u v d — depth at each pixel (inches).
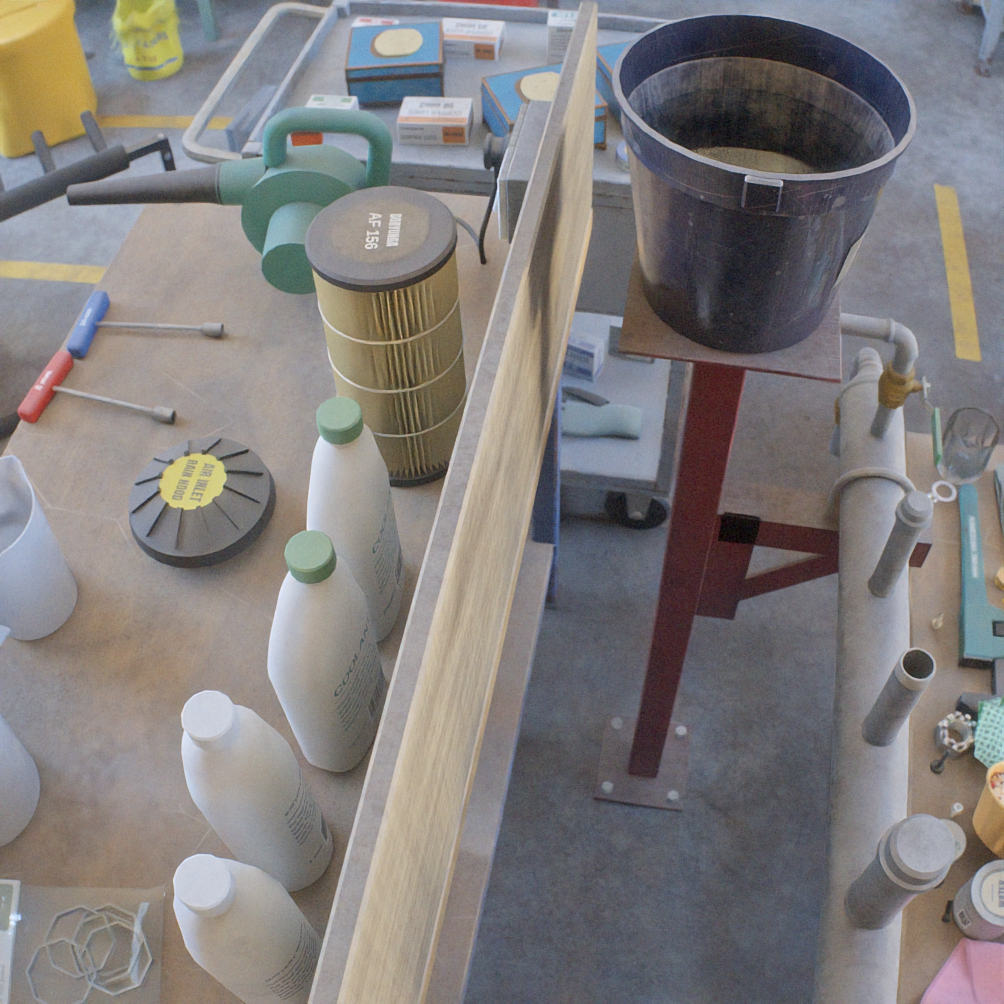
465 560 31.43
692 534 50.34
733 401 42.92
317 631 32.60
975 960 43.84
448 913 60.46
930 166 111.93
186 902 25.08
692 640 79.37
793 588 81.66
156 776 38.24
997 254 103.52
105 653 41.25
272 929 27.10
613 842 70.67
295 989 30.13
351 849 24.74
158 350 50.66
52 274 104.78
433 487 45.55
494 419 33.21
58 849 36.52
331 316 39.39
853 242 35.16
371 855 24.65
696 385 42.61
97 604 42.56
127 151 67.13
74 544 44.28
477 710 38.25
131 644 41.47
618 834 70.99
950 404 91.95
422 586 28.88
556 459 67.93
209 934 26.02
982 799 45.99
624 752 74.10
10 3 110.42
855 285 100.73
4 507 40.79
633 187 36.26
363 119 47.01
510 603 43.26
